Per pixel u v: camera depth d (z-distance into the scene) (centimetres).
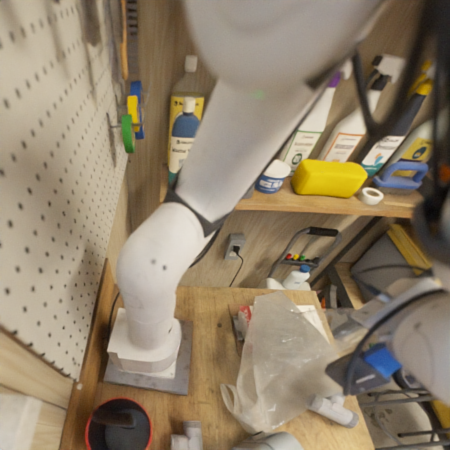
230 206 23.6
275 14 5.9
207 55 7.7
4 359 19.4
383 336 18.6
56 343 24.9
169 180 64.1
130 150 44.0
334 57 7.1
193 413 41.7
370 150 62.4
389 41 47.5
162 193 65.2
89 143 32.3
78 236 30.0
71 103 25.3
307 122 57.9
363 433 39.7
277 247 104.2
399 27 45.5
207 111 18.3
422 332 13.9
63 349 26.9
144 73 55.4
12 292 17.0
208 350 48.0
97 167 36.8
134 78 56.3
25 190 17.9
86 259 33.8
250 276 123.4
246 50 6.9
